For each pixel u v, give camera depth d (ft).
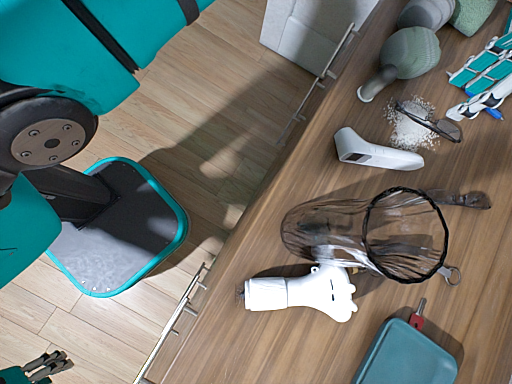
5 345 3.259
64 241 2.775
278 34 4.078
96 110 0.788
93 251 2.806
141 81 4.038
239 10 4.502
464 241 1.328
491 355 1.259
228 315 1.092
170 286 3.669
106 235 2.850
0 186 0.690
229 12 4.464
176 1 0.691
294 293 1.010
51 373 1.642
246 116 4.234
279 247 1.169
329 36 3.719
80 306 3.455
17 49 0.563
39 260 3.456
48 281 3.437
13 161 0.681
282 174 1.230
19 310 3.338
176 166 3.932
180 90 4.118
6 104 0.588
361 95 1.336
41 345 3.320
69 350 3.362
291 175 1.229
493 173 1.420
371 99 1.352
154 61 4.120
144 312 3.569
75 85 0.659
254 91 4.323
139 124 3.935
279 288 1.012
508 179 1.431
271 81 4.399
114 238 2.859
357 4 3.104
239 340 1.084
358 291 1.199
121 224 2.891
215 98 4.193
